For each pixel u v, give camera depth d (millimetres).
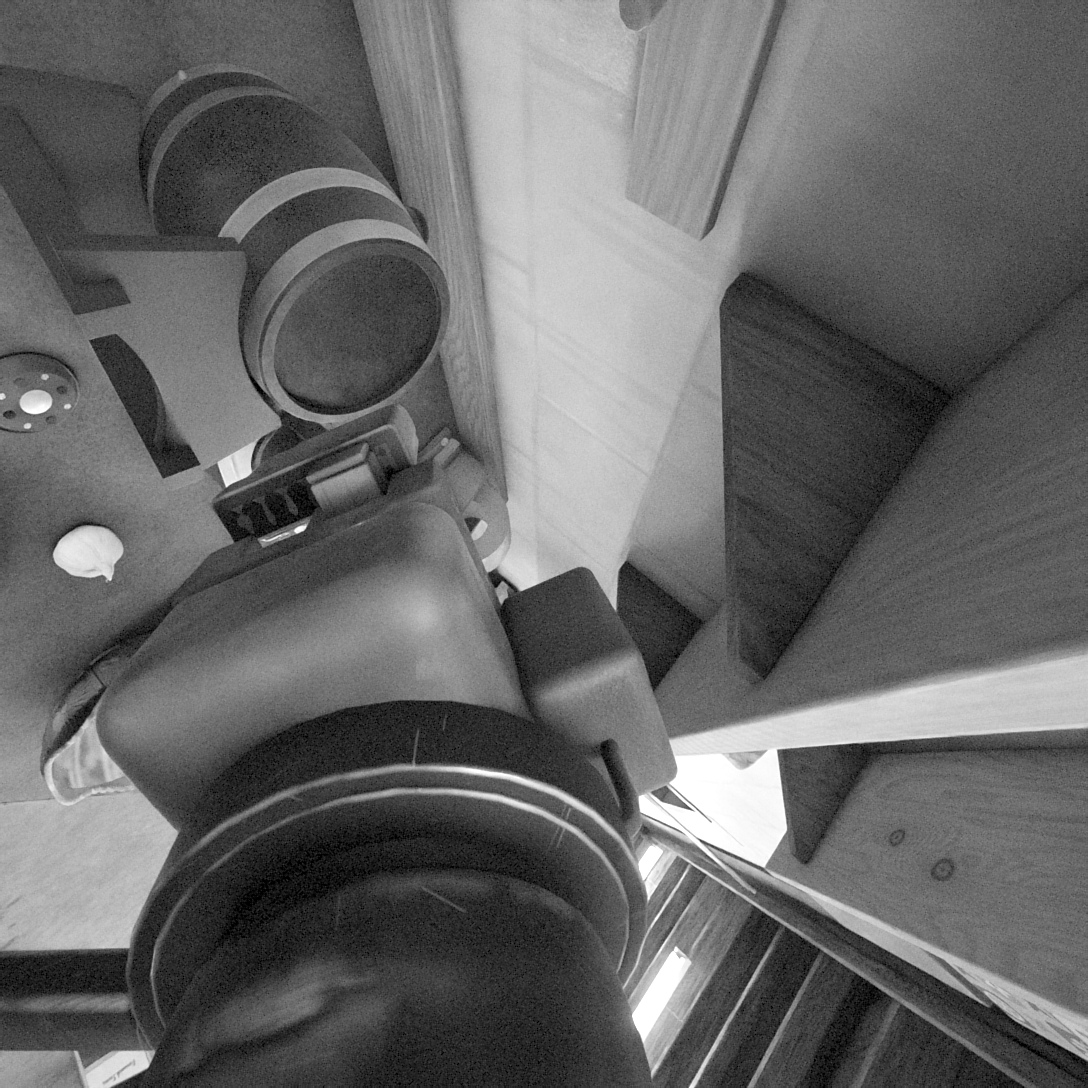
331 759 66
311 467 116
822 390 381
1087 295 265
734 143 343
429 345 414
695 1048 3479
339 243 308
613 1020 57
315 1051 50
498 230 588
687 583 908
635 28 228
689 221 396
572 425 789
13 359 411
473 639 77
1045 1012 474
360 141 528
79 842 2423
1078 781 520
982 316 335
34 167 288
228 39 402
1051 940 446
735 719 315
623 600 982
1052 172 271
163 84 359
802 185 350
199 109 337
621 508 875
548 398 779
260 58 424
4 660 561
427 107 478
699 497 696
